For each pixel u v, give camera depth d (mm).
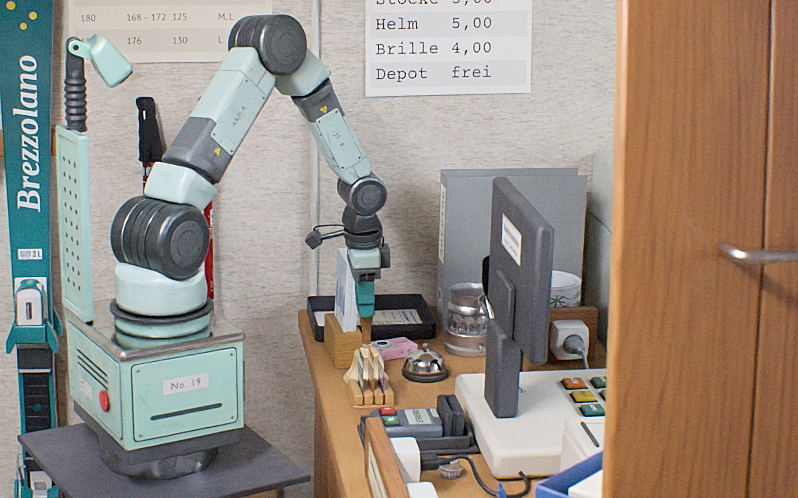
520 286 2265
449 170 2901
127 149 2915
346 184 2520
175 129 2917
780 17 1269
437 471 2286
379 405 2532
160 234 2184
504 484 2241
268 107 2929
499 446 2250
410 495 2017
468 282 2894
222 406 2272
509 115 2995
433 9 2915
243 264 3008
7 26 2729
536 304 2185
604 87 3004
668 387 1311
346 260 2690
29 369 2835
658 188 1280
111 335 2234
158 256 2188
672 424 1317
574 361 2767
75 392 2375
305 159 2966
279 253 3011
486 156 3012
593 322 2758
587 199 3064
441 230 2902
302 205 2991
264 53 2313
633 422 1312
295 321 3054
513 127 3003
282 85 2409
